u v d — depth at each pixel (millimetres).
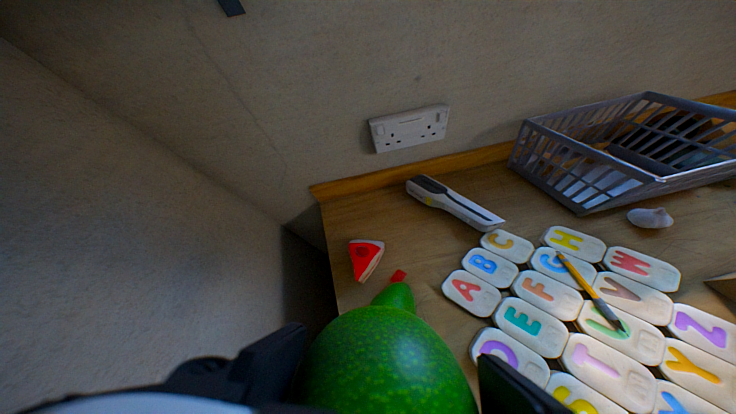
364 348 71
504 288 339
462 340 299
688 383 235
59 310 172
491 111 422
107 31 215
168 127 313
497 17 279
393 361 66
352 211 508
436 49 298
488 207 457
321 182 506
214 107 302
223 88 283
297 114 339
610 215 402
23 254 166
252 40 246
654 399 225
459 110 403
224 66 262
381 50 284
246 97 300
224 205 422
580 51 348
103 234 219
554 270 332
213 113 310
